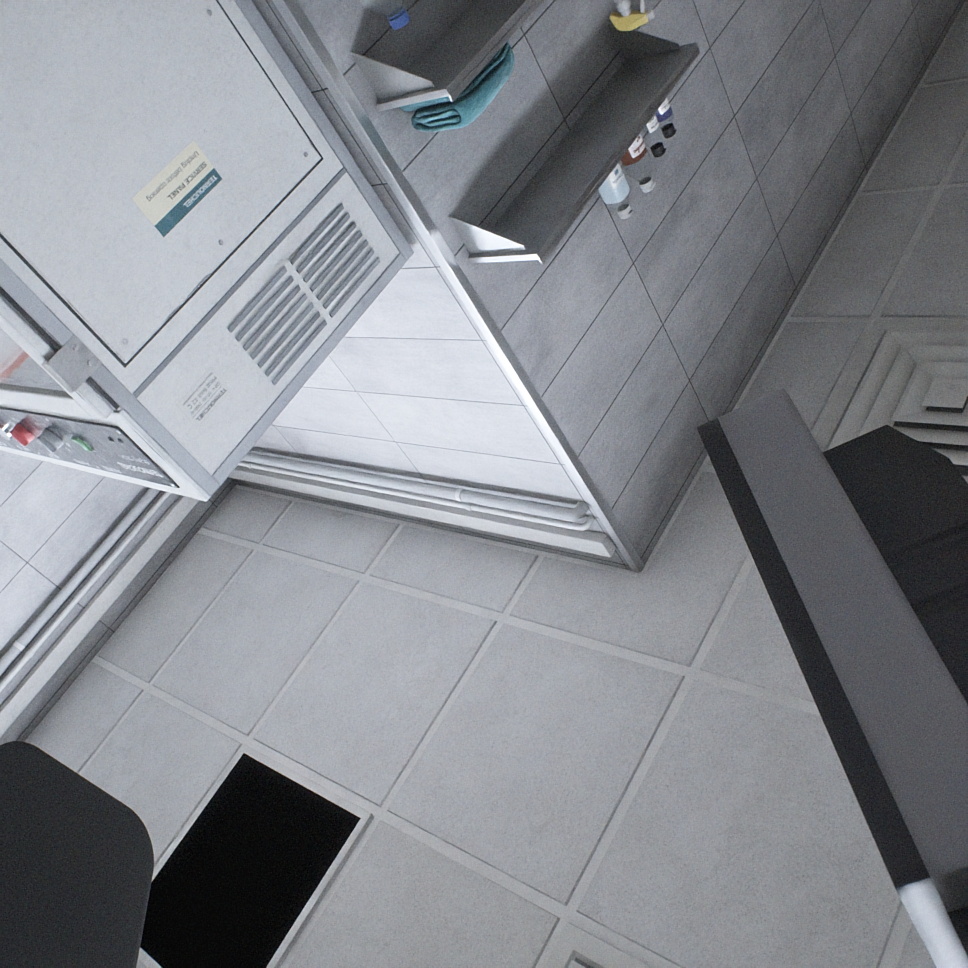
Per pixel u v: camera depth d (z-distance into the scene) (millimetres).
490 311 2034
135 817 98
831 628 54
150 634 3442
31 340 1440
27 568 3324
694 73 2463
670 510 2618
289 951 2284
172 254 1573
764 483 63
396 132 1801
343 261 1822
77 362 1483
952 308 2636
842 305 2856
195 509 3758
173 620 3432
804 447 63
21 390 1687
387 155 1789
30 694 3349
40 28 1390
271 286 1715
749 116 2674
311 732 2727
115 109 1480
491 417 2326
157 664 3300
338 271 1812
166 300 1575
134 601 3620
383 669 2758
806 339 2833
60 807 90
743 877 1890
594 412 2329
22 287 1414
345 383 2611
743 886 1879
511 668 2531
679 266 2515
